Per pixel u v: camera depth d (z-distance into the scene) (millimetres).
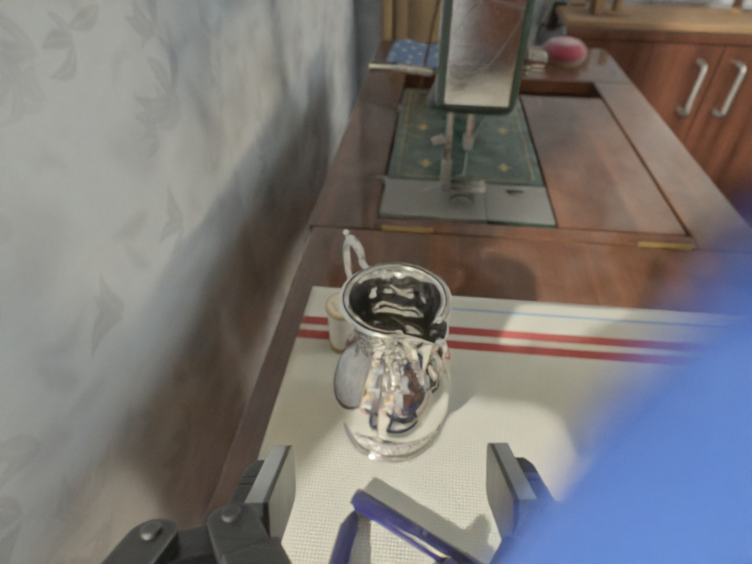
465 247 466
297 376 348
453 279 430
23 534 307
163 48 424
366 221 496
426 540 255
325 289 417
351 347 263
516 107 725
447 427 318
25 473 305
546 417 325
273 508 142
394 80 809
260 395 335
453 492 286
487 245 469
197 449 551
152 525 123
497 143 632
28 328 299
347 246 280
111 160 366
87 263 348
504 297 414
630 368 358
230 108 574
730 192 1295
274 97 730
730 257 460
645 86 1136
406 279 266
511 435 315
